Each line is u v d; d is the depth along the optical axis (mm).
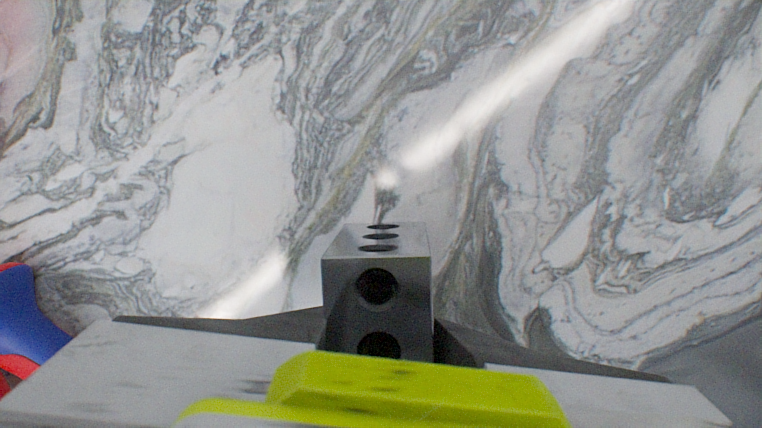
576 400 89
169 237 184
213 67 175
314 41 173
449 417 61
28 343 169
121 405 73
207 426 55
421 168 177
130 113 179
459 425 60
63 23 176
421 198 178
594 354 182
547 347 182
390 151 176
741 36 167
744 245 175
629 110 171
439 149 176
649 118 171
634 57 169
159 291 186
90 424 70
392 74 173
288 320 123
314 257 182
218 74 176
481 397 63
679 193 174
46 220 185
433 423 60
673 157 172
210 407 58
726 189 173
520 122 173
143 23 175
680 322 179
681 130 171
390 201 178
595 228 176
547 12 168
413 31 171
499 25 170
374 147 176
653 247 176
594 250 177
